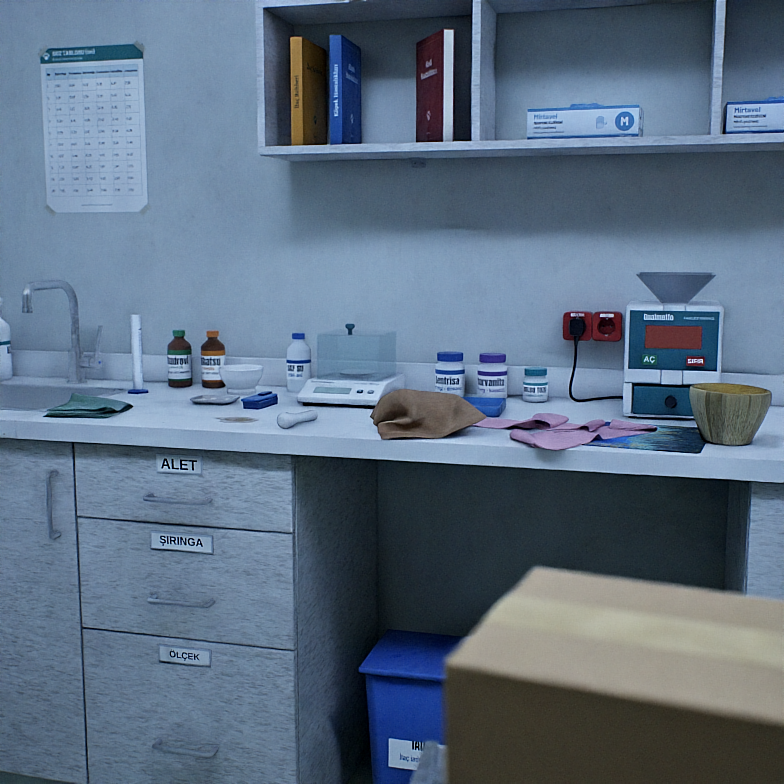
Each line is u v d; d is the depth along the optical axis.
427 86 2.318
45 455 2.129
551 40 2.336
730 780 0.478
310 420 2.085
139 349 2.478
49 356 2.765
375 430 1.997
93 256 2.720
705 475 1.760
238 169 2.579
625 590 0.637
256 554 2.030
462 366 2.385
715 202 2.290
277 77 2.397
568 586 0.644
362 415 2.169
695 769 0.484
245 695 2.080
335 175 2.514
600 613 0.597
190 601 2.084
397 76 2.441
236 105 2.557
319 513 2.150
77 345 2.652
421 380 2.498
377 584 2.610
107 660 2.157
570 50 2.328
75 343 2.649
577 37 2.320
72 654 2.178
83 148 2.683
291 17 2.401
